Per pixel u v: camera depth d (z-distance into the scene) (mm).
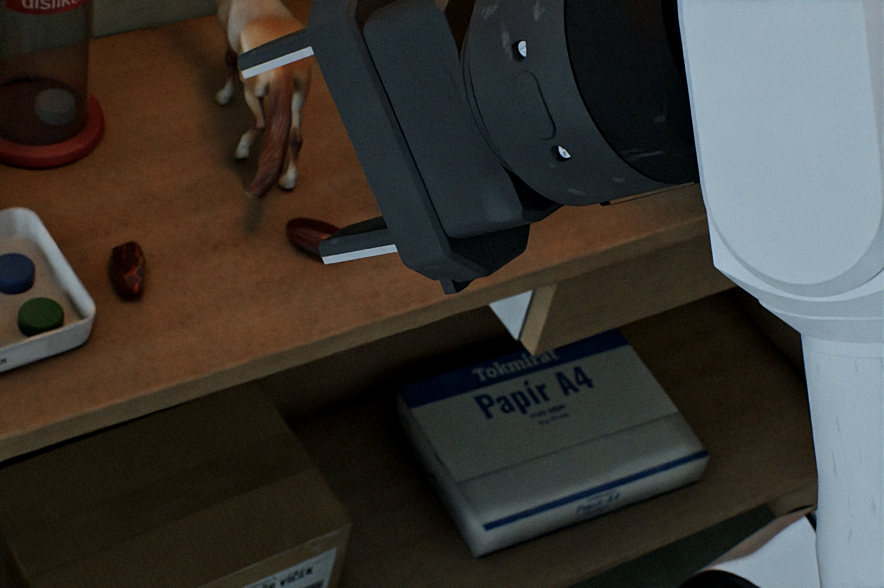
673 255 1386
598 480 1836
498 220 574
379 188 600
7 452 1085
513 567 1795
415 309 1222
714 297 2148
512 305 1380
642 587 2080
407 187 591
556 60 507
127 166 1268
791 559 1226
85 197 1237
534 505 1796
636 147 507
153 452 1615
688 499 1906
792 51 437
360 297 1217
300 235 1227
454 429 1846
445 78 562
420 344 1914
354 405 1912
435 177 584
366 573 1756
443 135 574
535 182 541
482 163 567
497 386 1902
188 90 1343
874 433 479
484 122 534
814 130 439
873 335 466
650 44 487
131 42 1371
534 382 1917
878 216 432
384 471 1854
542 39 510
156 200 1249
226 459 1624
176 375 1135
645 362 2045
